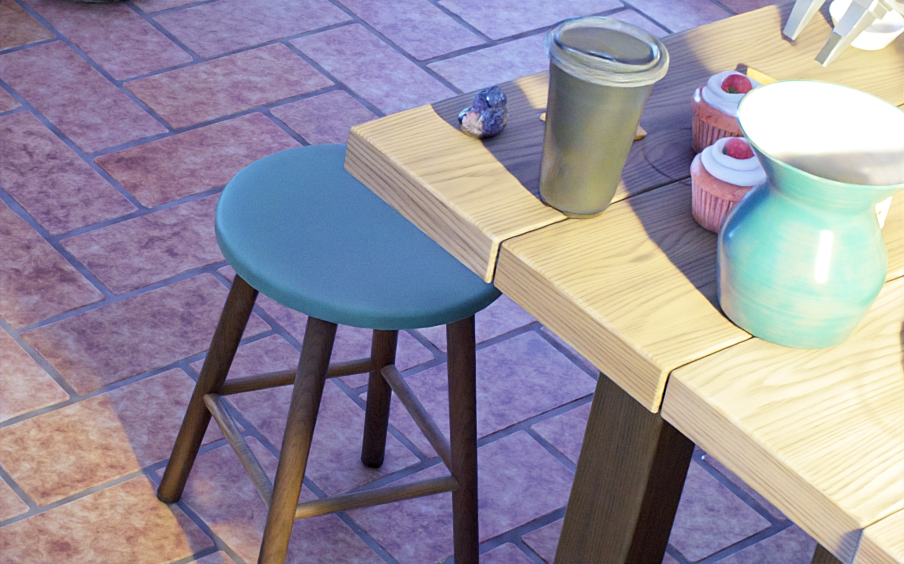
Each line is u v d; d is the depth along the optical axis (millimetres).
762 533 2839
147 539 2697
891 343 1835
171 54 3610
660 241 1915
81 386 2913
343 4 3810
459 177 1958
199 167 3356
